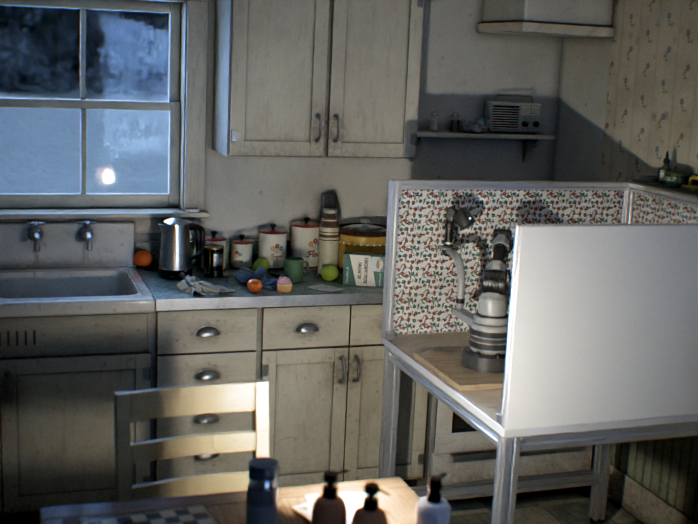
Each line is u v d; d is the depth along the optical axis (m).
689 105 3.955
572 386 2.936
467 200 3.831
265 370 4.037
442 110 4.716
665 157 3.988
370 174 4.665
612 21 4.440
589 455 4.536
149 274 4.243
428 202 3.784
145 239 4.402
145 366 3.886
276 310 4.007
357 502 2.525
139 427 3.922
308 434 4.156
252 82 4.103
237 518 2.424
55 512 2.406
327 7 4.132
